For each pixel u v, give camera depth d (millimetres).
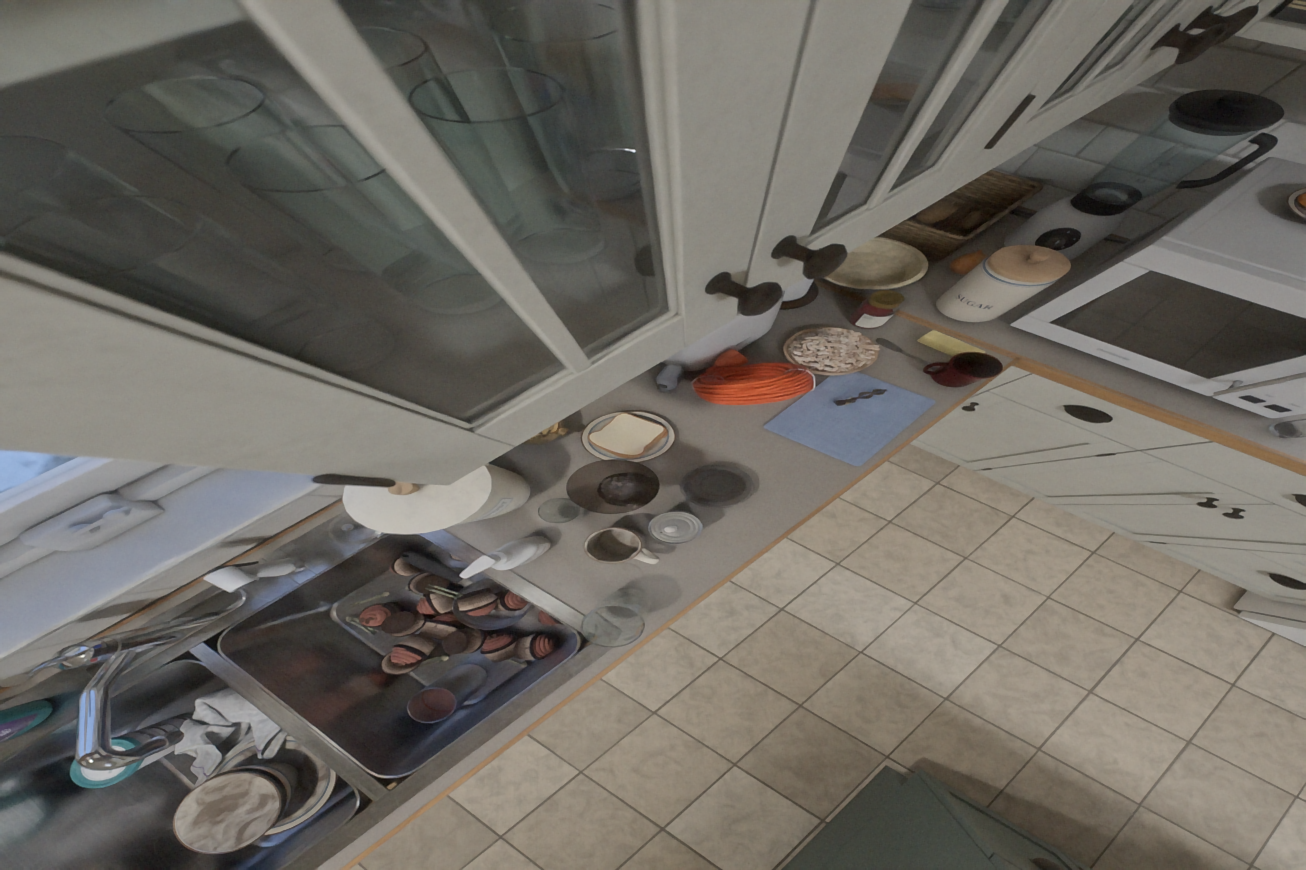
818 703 1354
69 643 645
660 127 136
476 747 598
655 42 111
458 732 640
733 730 1325
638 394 839
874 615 1459
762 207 215
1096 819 1229
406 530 536
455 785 583
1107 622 1445
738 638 1433
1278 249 605
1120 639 1423
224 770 719
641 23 106
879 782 1244
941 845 988
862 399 825
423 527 537
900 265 968
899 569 1522
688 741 1314
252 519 583
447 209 114
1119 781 1266
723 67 126
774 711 1345
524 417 260
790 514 737
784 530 725
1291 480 842
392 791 578
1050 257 752
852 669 1393
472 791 1268
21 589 545
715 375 766
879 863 1038
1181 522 1207
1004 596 1481
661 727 1330
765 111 153
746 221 214
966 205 1049
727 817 1238
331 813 676
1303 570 1124
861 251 985
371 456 195
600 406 828
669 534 624
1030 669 1388
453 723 712
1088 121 839
